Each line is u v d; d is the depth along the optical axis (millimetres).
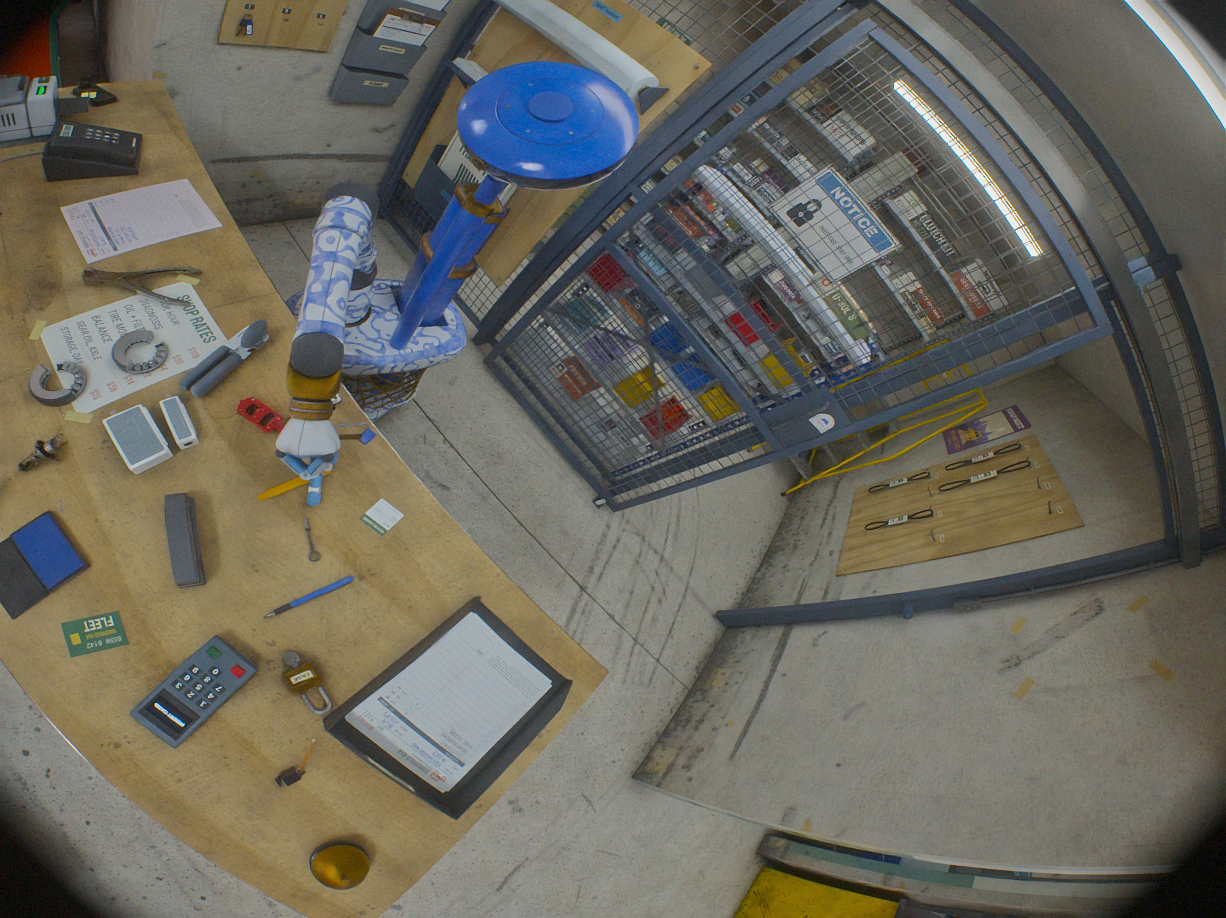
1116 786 451
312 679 457
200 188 608
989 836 568
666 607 2113
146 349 481
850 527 2478
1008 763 730
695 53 877
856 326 1156
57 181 391
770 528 3037
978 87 567
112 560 364
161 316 509
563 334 1859
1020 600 1219
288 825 334
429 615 617
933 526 1960
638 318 1663
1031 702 851
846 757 1107
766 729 1439
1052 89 505
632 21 880
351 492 627
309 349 470
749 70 854
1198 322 573
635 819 1420
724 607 2376
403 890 353
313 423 503
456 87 1293
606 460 2160
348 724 461
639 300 1511
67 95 388
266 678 430
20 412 324
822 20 680
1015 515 1595
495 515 1775
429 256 908
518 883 1016
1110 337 1212
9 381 317
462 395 1931
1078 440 1658
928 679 1206
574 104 501
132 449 413
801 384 1347
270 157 1252
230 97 877
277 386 612
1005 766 728
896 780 912
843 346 1150
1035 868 424
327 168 1520
